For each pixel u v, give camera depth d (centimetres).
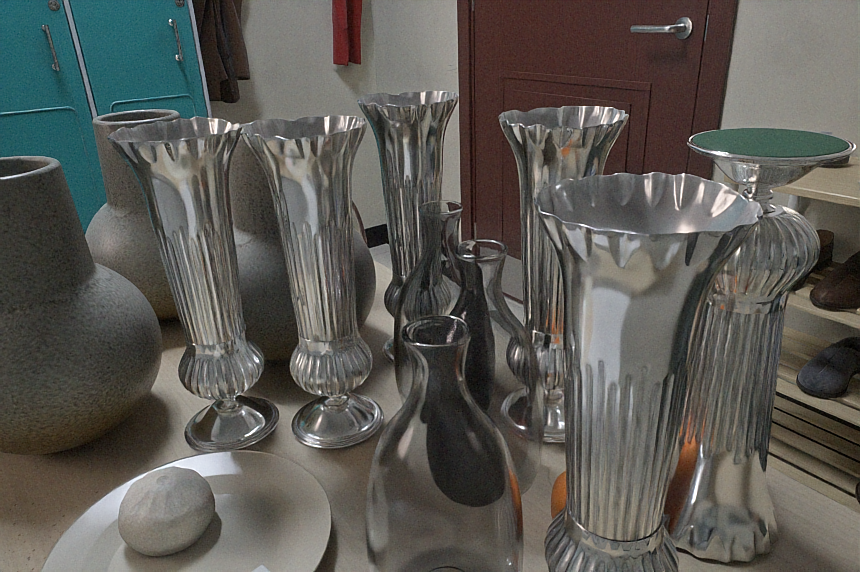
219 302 54.9
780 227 38.1
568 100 206.0
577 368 31.7
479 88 238.8
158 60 189.1
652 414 31.0
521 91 221.5
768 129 41.4
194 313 54.7
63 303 54.2
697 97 171.8
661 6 173.4
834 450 166.7
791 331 164.6
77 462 58.3
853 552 46.0
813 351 155.4
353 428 59.5
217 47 236.6
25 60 170.9
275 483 52.7
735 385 42.1
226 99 248.4
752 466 44.3
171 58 190.9
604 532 34.6
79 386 53.7
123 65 184.2
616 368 30.0
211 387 56.5
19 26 168.1
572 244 27.7
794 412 167.2
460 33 236.9
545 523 49.3
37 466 58.0
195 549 47.9
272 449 58.7
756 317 40.3
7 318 52.2
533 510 50.6
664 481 33.5
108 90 183.9
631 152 192.8
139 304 60.0
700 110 170.4
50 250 53.5
